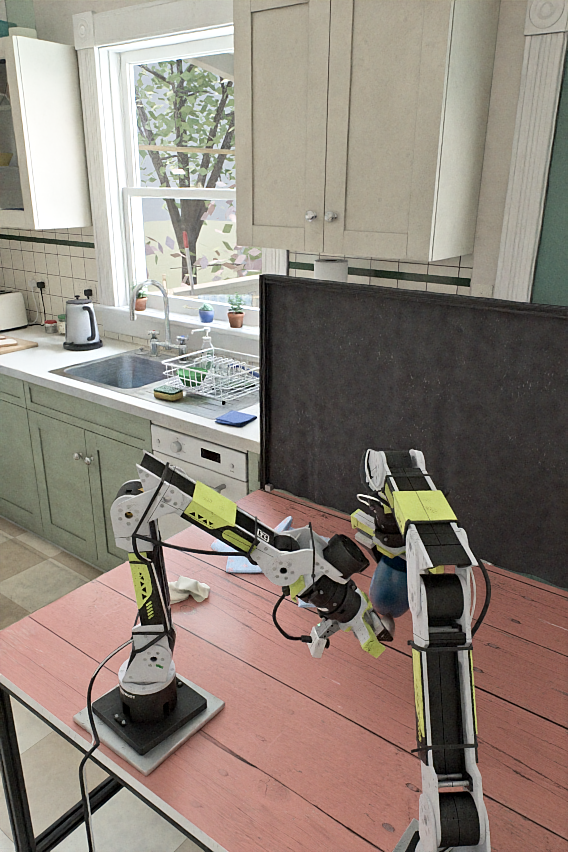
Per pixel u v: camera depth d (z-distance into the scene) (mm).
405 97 1748
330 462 1813
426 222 1800
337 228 1974
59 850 1730
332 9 1795
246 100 2044
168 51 2709
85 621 1372
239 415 2199
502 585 1505
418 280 2195
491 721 1125
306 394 1805
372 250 1923
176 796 984
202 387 2370
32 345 3098
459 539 824
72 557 3070
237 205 2179
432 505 892
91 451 2632
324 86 1872
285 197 2065
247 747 1070
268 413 1885
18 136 2787
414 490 935
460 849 805
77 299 3054
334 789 997
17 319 3449
